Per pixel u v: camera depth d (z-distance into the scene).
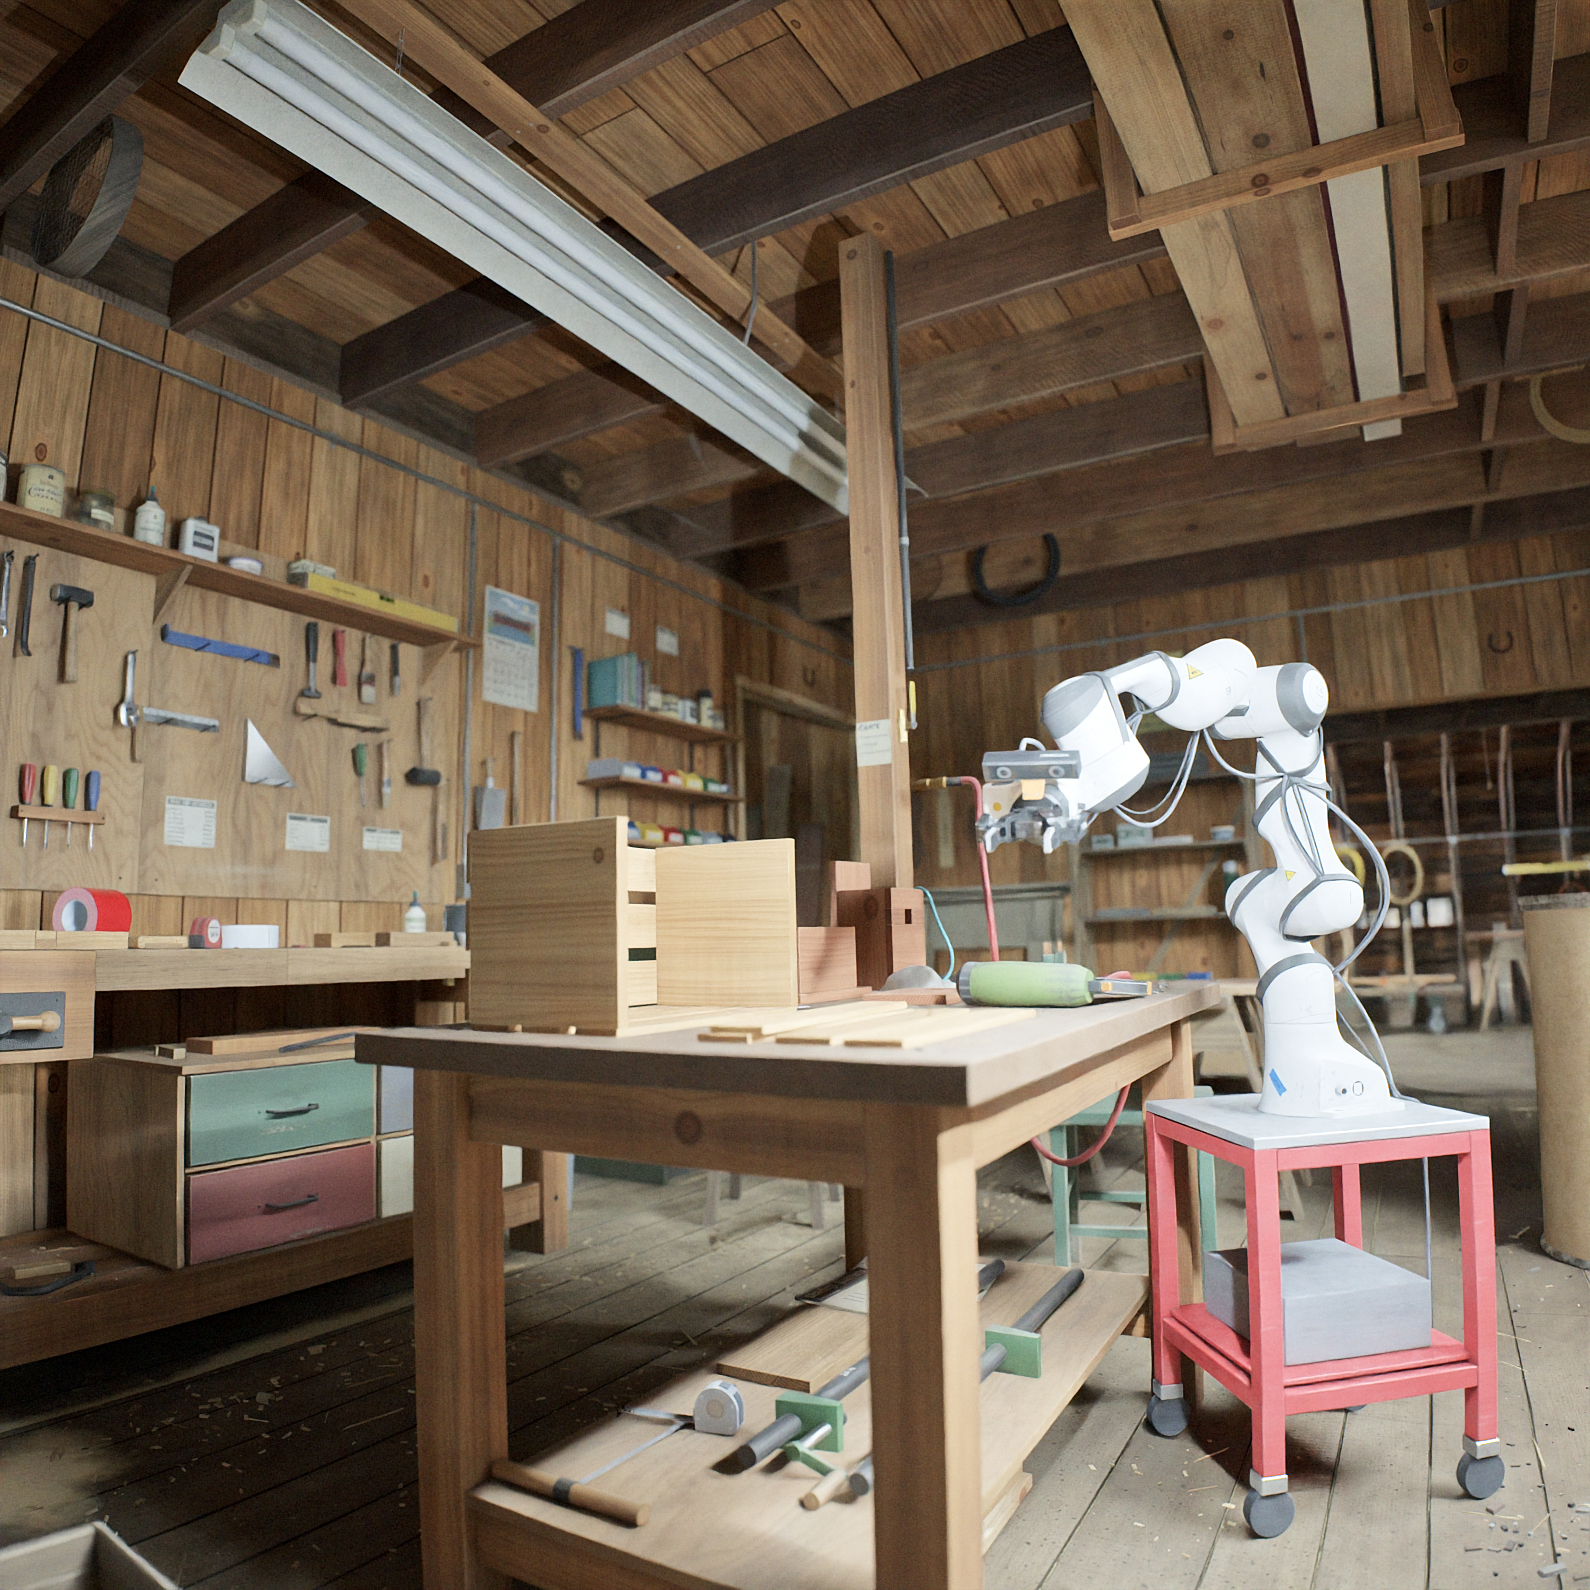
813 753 6.984
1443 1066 5.952
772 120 2.554
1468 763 7.958
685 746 4.941
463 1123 1.276
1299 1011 1.645
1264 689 1.669
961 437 4.301
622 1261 2.880
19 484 2.444
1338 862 1.647
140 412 2.833
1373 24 1.635
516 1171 2.923
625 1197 3.621
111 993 2.647
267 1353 2.164
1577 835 7.789
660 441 4.306
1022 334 3.548
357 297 3.223
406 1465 1.688
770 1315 2.435
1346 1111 1.585
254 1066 2.289
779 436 3.145
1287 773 1.687
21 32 2.070
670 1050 1.061
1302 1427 1.726
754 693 5.537
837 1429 1.306
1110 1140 4.379
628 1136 1.158
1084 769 1.498
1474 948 8.140
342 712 3.260
